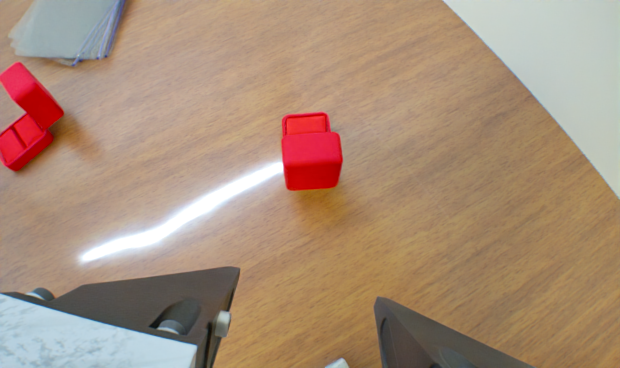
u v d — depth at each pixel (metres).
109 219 0.349
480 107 0.388
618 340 0.291
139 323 0.066
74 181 0.366
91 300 0.071
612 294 0.307
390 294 0.316
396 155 0.368
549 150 0.366
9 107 0.407
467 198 0.348
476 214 0.342
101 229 0.345
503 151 0.367
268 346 0.302
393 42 0.426
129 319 0.067
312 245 0.334
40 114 0.349
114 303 0.072
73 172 0.370
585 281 0.313
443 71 0.408
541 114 0.384
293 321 0.309
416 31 0.432
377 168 0.363
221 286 0.100
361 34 0.431
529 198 0.346
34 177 0.369
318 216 0.345
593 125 0.338
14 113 0.403
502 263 0.323
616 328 0.295
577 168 0.358
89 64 0.426
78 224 0.347
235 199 0.354
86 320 0.059
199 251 0.335
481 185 0.353
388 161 0.365
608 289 0.309
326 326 0.307
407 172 0.360
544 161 0.361
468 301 0.311
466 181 0.355
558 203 0.343
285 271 0.326
